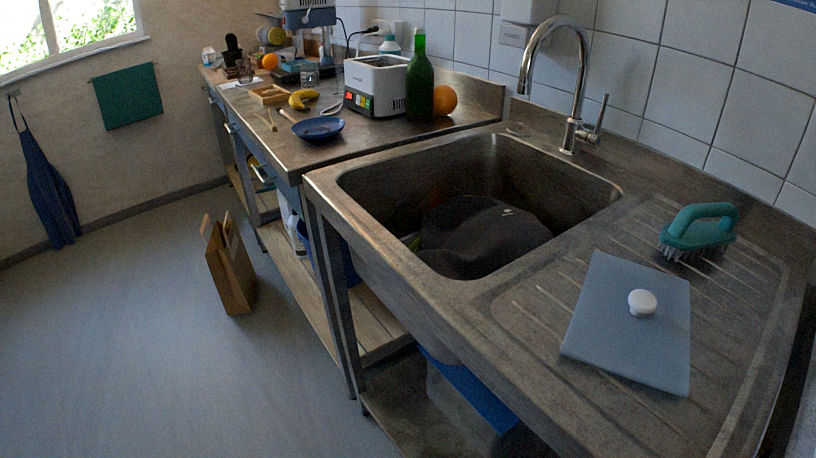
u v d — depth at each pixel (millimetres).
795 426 264
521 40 746
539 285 462
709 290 453
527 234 727
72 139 1680
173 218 2147
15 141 1414
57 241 1773
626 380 344
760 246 533
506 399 362
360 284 1494
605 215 594
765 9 419
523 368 353
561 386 335
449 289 444
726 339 379
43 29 1299
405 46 1237
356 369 1024
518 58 886
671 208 638
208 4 1873
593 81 748
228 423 1110
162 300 1558
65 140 1650
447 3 1002
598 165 762
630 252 523
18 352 1140
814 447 239
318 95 1140
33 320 1315
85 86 1607
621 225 583
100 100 1658
